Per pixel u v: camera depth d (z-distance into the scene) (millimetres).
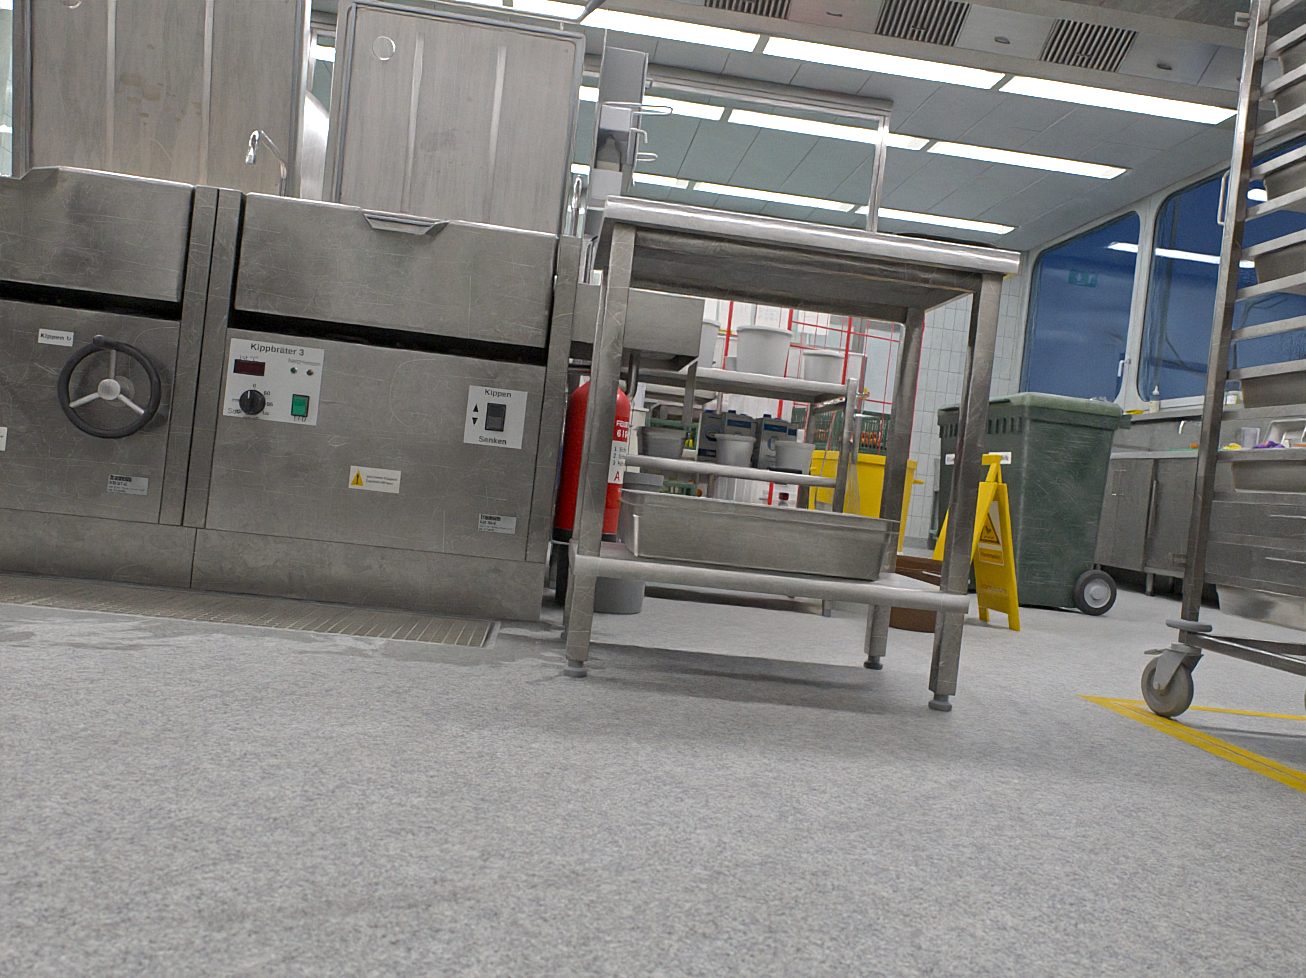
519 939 794
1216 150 6972
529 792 1156
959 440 1923
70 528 2321
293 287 2266
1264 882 1134
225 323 2252
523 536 2327
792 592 1867
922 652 2672
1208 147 6935
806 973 792
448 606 2411
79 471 2226
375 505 2292
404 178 3077
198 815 976
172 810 982
